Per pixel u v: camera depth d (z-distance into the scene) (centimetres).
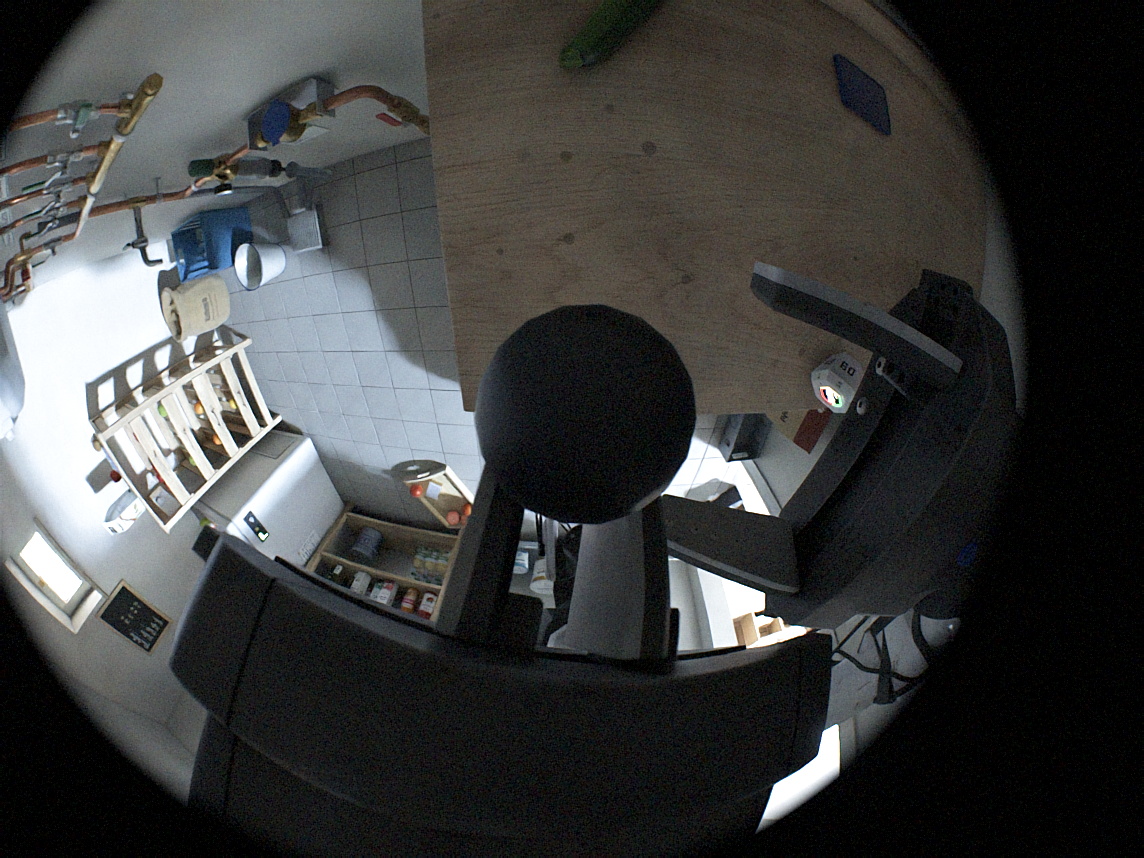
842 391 20.3
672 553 7.7
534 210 26.3
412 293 124.6
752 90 15.3
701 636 116.3
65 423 51.1
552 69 19.7
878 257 16.8
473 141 24.2
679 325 28.1
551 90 20.8
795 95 13.4
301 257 126.1
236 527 112.3
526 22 17.5
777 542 6.6
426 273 119.5
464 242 28.8
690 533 7.8
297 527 156.0
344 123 65.9
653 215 24.1
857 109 9.5
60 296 47.3
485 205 26.9
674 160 21.3
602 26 14.4
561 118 21.9
